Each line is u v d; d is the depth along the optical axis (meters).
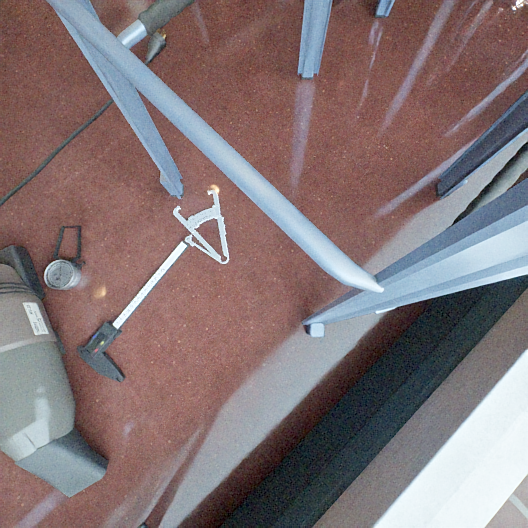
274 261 0.459
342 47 0.532
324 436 0.367
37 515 0.394
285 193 0.480
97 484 0.401
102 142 0.497
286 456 0.406
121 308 0.445
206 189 0.481
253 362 0.431
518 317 0.282
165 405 0.420
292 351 0.434
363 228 0.469
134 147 0.495
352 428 0.331
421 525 0.218
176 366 0.430
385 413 0.310
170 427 0.415
